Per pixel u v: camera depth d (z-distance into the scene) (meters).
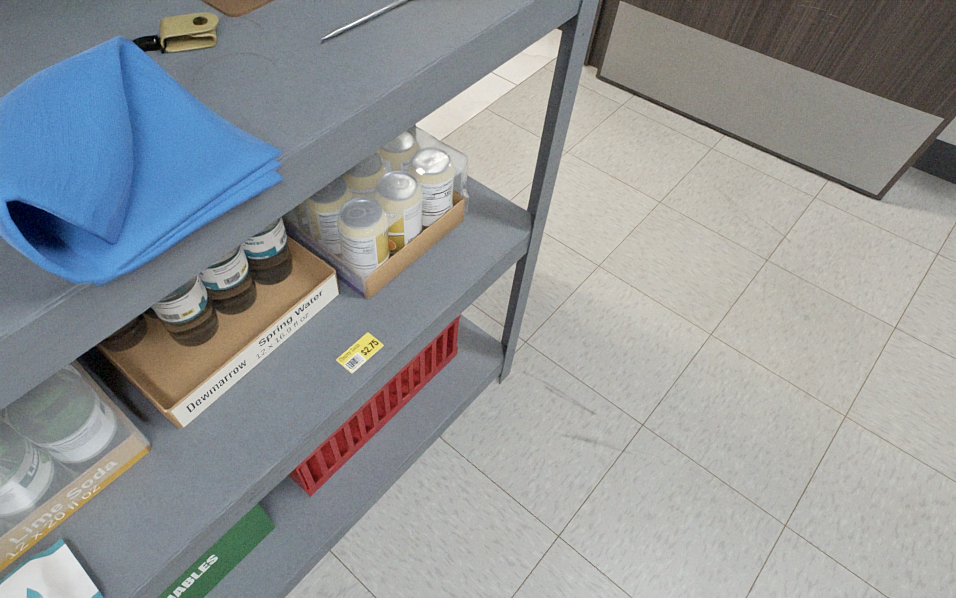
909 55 1.422
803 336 1.410
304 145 0.444
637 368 1.357
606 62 1.935
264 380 0.775
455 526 1.152
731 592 1.087
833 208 1.655
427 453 1.237
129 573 0.639
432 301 0.850
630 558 1.119
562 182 1.709
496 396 1.314
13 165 0.320
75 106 0.369
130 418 0.743
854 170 1.654
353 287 0.854
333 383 0.773
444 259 0.895
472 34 0.531
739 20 1.603
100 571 0.640
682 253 1.557
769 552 1.128
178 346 0.801
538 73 2.017
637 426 1.274
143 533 0.663
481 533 1.144
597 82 1.990
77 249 0.367
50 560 0.631
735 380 1.340
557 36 2.150
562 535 1.143
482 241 0.916
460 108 1.904
